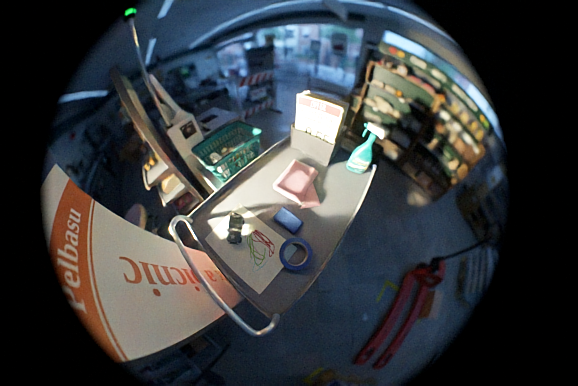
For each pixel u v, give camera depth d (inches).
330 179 23.35
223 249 17.37
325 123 19.57
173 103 22.26
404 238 44.17
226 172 35.52
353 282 38.43
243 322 9.68
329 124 19.20
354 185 22.41
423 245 39.54
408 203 53.99
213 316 11.13
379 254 42.71
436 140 36.03
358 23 48.93
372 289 35.27
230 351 24.49
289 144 29.13
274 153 27.61
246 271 15.70
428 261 34.01
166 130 24.14
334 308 33.89
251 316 34.11
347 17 48.70
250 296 13.81
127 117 16.87
